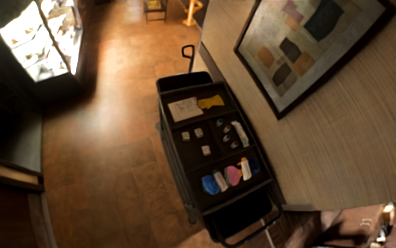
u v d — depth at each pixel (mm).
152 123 1947
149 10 2622
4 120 1276
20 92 1092
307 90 561
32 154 1306
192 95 1067
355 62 358
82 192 1362
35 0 569
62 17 1458
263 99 864
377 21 224
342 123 465
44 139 1445
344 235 1297
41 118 1535
